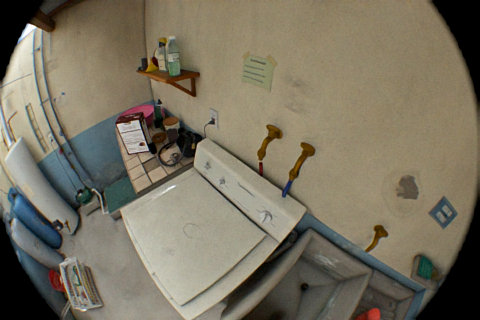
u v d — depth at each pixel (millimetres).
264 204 586
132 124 837
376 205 353
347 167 408
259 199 599
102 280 693
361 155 358
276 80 471
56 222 655
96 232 1106
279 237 556
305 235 604
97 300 449
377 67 225
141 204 658
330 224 544
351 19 204
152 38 1027
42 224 487
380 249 354
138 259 1040
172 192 718
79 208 1254
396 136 251
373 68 235
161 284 380
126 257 1015
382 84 235
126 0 697
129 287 769
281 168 637
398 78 191
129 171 845
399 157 257
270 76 478
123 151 991
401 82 188
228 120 759
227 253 509
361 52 238
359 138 346
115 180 1674
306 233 612
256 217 623
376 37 184
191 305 334
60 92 687
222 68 622
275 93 499
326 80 351
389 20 124
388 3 91
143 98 1537
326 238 580
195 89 856
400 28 112
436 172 147
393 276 273
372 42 200
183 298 342
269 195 585
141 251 460
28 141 433
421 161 195
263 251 534
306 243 570
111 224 1255
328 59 316
